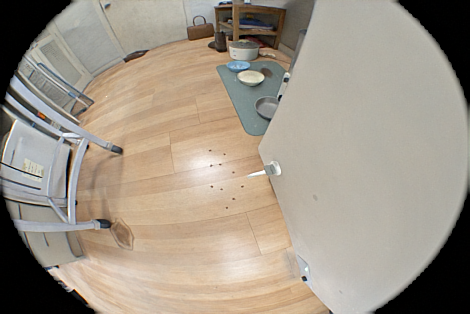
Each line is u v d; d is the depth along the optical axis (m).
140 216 0.345
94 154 0.441
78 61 0.493
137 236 0.309
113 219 0.325
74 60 0.425
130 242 0.292
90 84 0.805
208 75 0.626
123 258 0.247
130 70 0.760
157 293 0.173
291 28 0.531
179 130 0.481
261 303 0.173
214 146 0.453
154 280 0.217
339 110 0.085
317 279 0.122
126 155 0.440
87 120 0.544
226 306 0.166
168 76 0.645
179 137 0.469
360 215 0.074
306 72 0.101
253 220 0.352
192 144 0.456
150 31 0.727
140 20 0.522
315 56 0.079
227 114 0.508
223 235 0.332
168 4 0.451
